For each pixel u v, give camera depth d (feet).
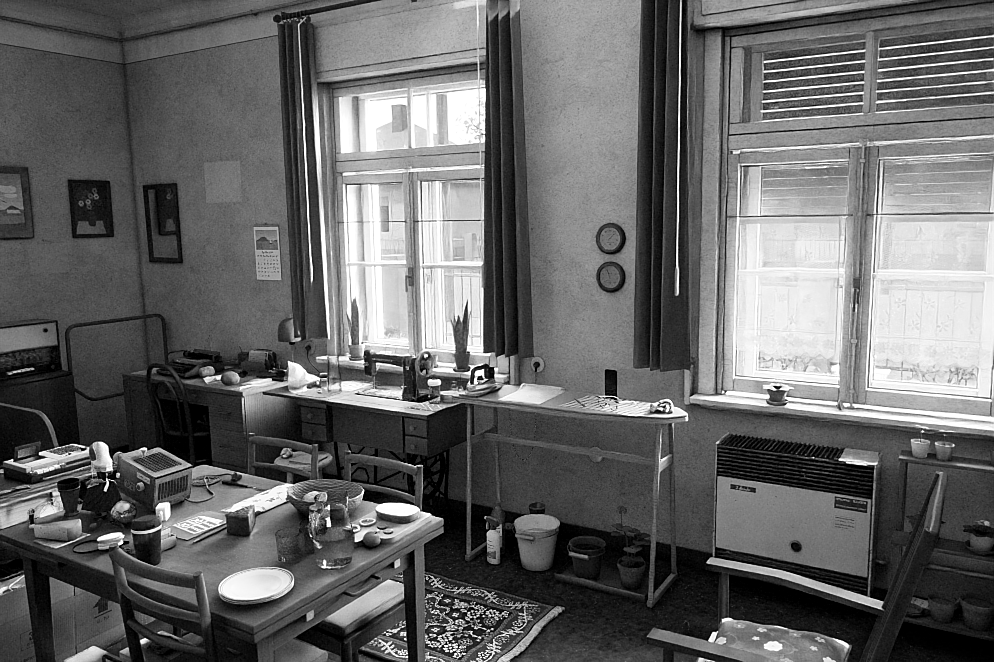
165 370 16.710
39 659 8.585
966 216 10.314
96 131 18.340
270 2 16.116
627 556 12.059
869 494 11.196
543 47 13.085
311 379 14.935
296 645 7.778
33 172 17.192
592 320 13.270
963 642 10.510
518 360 14.107
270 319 17.334
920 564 5.723
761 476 11.325
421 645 8.614
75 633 10.035
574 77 12.868
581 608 11.592
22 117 16.929
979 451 10.548
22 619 9.413
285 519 8.563
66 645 9.960
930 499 6.819
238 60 16.808
